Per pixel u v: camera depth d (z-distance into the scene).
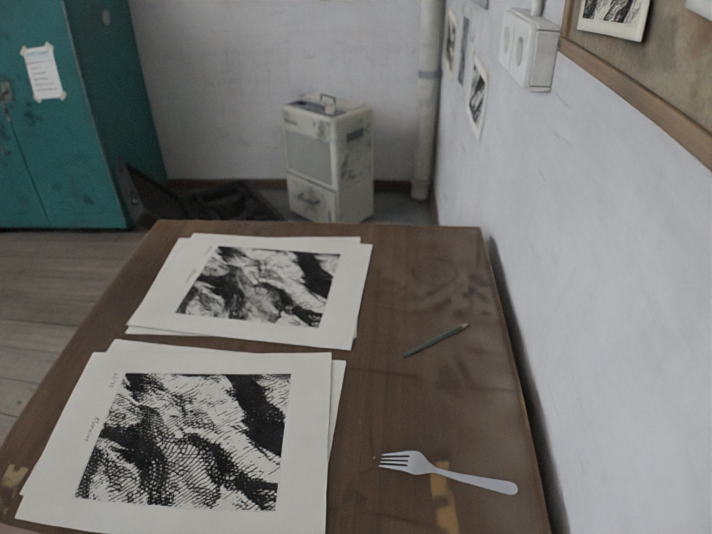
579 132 0.499
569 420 0.502
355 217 2.058
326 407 0.598
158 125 2.289
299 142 1.913
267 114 2.219
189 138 2.323
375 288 0.798
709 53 0.242
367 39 1.973
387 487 0.510
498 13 0.888
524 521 0.468
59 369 0.654
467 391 0.617
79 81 1.647
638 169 0.369
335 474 0.525
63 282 1.843
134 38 1.988
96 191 1.950
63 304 1.727
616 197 0.411
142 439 0.557
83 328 0.727
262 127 2.262
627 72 0.356
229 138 2.309
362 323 0.729
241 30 1.983
